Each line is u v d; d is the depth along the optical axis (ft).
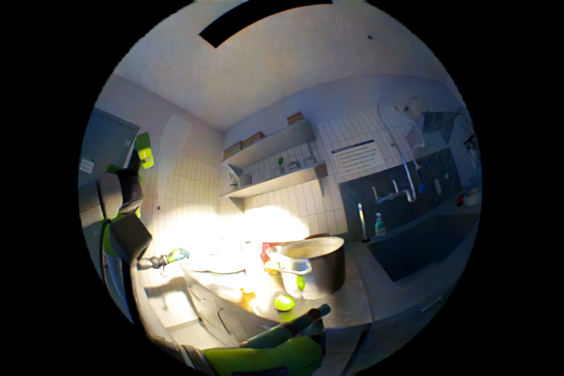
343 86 2.952
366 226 1.923
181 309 1.152
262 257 2.453
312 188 2.904
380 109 2.231
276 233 3.094
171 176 2.734
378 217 1.838
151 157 0.960
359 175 2.403
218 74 2.431
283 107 3.997
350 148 2.582
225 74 2.532
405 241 1.233
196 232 3.128
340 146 2.750
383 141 2.167
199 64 1.719
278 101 4.229
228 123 4.982
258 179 3.759
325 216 2.612
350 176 2.508
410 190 1.621
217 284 1.084
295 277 0.873
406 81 1.408
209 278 1.222
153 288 0.857
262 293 0.956
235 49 1.683
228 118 4.675
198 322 1.222
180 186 3.012
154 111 1.890
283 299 0.681
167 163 2.493
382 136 2.187
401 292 0.267
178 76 1.702
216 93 3.195
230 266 1.339
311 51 2.011
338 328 0.287
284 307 0.612
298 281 0.844
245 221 3.674
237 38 1.287
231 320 0.722
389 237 1.473
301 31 1.234
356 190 2.365
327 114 3.082
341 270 0.850
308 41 1.612
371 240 1.784
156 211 1.968
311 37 1.435
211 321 0.891
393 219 1.765
